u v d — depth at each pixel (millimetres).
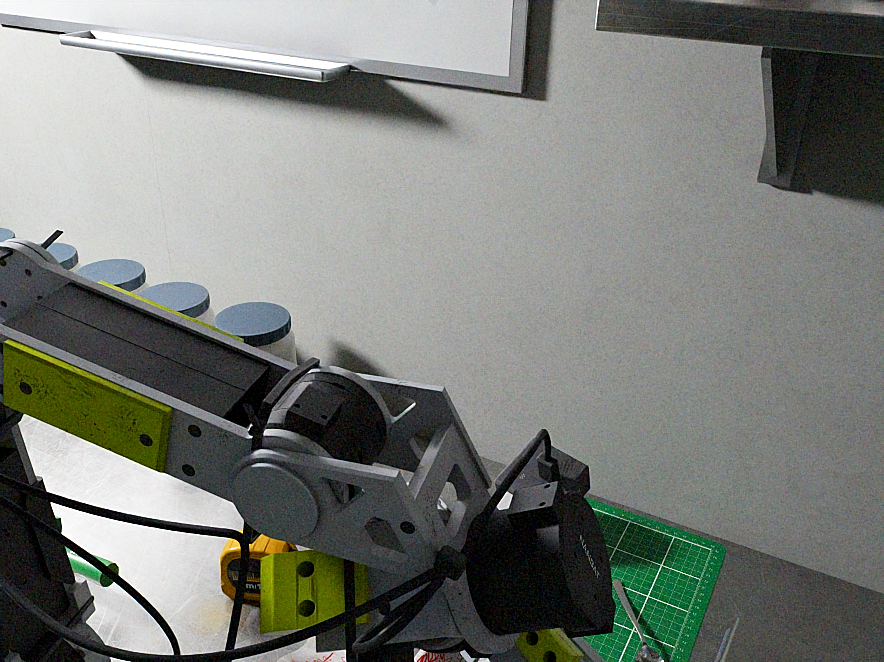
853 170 703
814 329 774
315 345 1105
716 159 755
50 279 427
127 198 1169
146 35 1013
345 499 363
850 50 457
